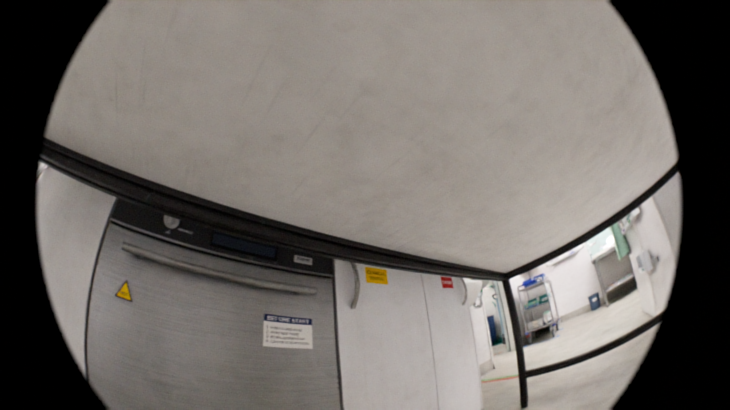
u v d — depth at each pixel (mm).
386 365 569
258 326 440
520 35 158
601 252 2243
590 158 320
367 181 353
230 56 170
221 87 197
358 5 148
